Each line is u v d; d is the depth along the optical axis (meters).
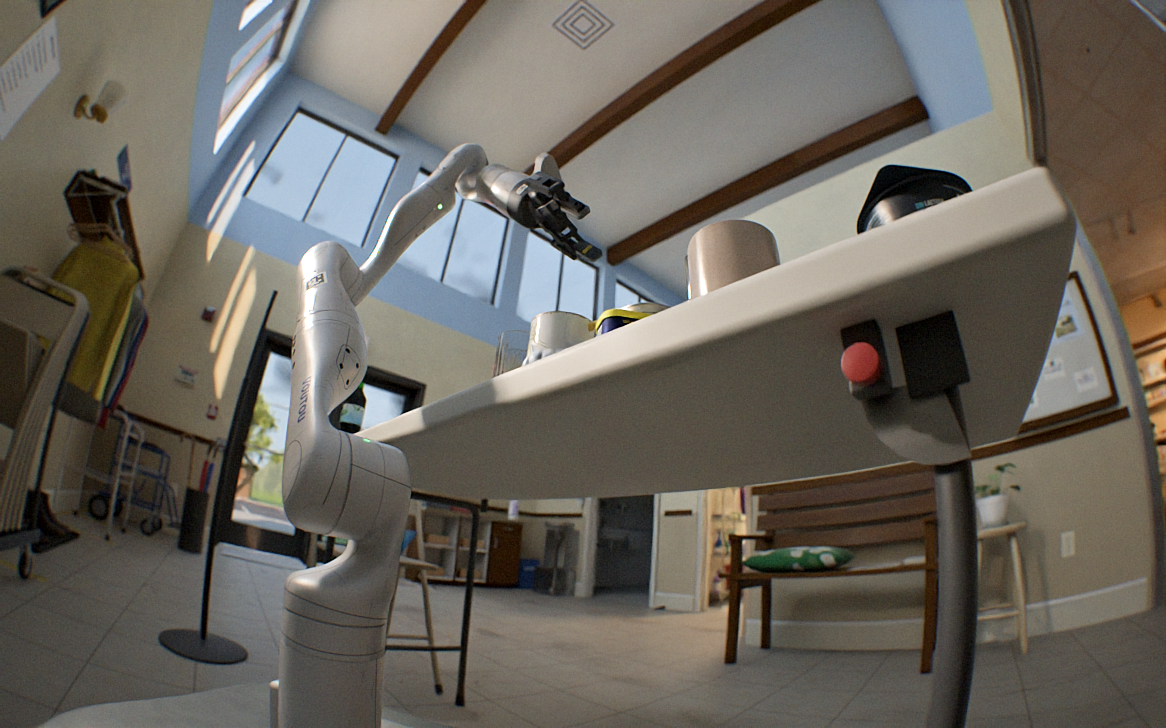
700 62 4.148
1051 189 0.129
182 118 2.134
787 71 4.300
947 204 0.180
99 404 1.508
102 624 0.717
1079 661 0.596
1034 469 1.315
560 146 5.751
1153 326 2.407
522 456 0.665
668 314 0.318
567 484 0.915
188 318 3.369
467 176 0.744
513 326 6.124
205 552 2.582
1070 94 1.326
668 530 4.057
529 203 0.648
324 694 0.252
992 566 1.333
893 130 4.355
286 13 3.405
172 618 1.066
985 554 1.383
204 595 1.023
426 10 3.953
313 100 4.717
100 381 1.302
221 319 3.611
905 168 0.236
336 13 3.839
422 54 4.519
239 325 3.733
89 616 0.709
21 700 0.220
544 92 5.065
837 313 0.229
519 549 4.879
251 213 3.993
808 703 1.101
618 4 3.864
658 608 3.698
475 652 1.811
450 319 5.477
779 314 0.250
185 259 3.418
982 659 1.021
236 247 3.829
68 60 0.688
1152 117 0.987
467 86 4.996
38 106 0.651
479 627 2.401
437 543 4.318
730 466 0.644
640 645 2.217
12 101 0.499
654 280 8.793
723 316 0.280
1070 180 1.891
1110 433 1.021
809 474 0.699
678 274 8.561
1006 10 0.906
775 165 5.617
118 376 1.626
